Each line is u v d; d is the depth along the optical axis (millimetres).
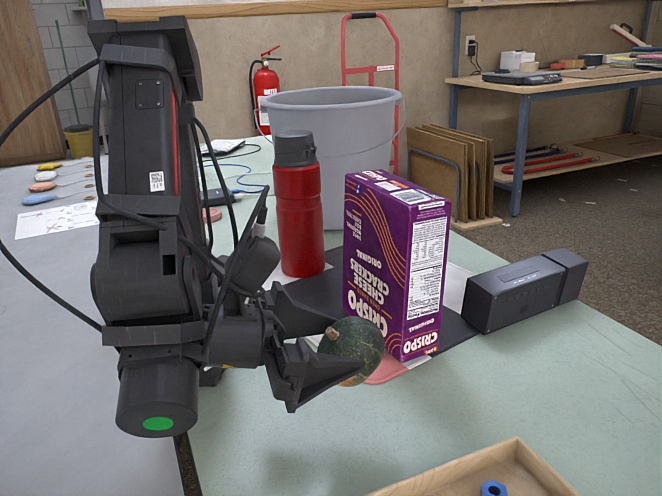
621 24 3703
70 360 716
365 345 501
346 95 1217
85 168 1719
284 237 881
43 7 5142
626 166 4024
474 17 3394
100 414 612
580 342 696
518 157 3010
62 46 5255
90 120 5651
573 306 781
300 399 463
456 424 569
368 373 503
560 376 634
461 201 3022
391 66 2995
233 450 550
